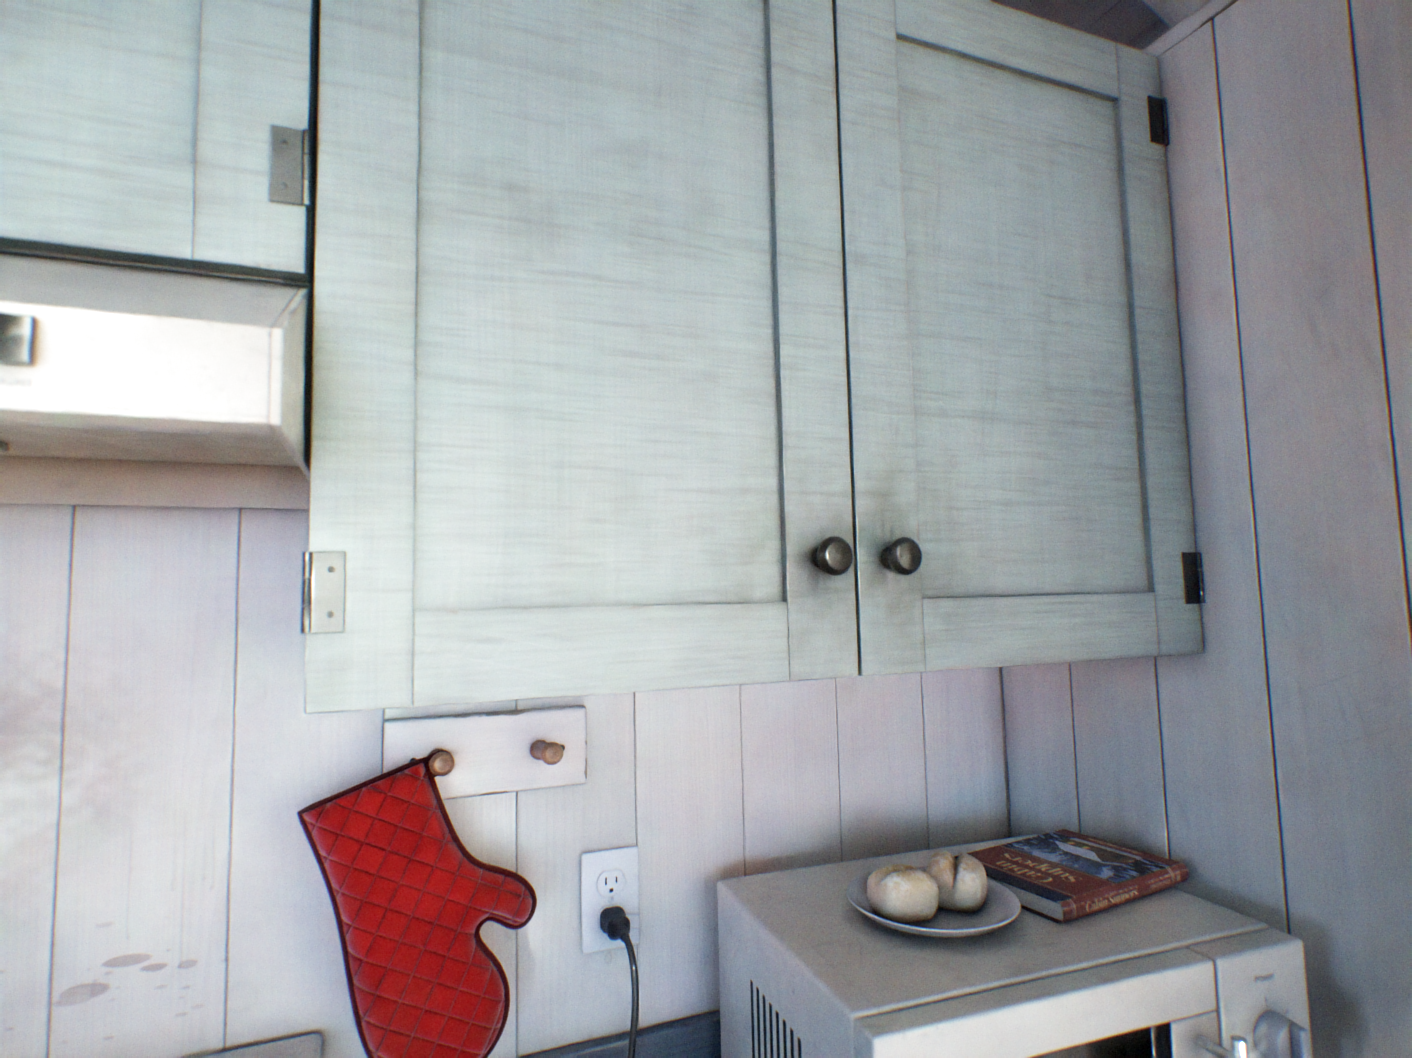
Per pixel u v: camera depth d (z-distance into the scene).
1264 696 0.810
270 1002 0.786
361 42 0.589
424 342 0.594
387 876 0.739
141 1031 0.745
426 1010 0.728
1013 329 0.816
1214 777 0.858
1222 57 0.859
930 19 0.801
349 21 0.587
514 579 0.604
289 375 0.473
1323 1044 0.755
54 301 0.415
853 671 0.699
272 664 0.813
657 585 0.646
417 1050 0.719
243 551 0.812
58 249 0.515
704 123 0.701
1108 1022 0.646
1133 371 0.875
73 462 0.758
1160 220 0.903
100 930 0.741
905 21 0.788
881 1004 0.622
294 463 0.811
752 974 0.798
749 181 0.713
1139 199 0.893
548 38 0.653
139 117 0.537
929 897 0.759
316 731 0.823
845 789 1.050
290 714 0.815
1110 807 0.981
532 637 0.597
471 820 0.872
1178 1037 0.668
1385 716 0.711
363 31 0.590
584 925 0.900
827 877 0.903
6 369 0.394
